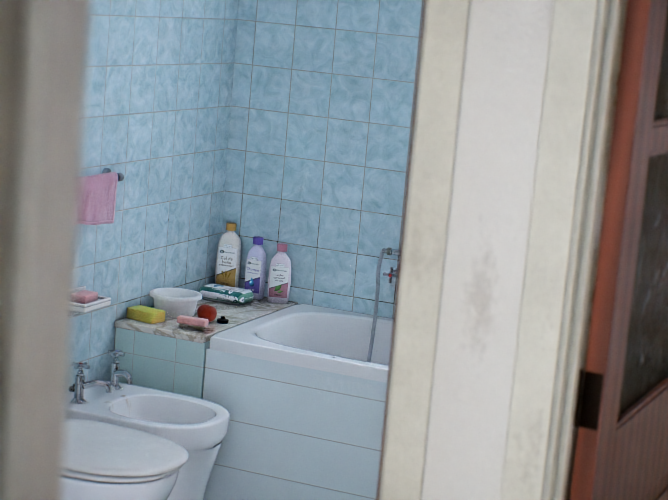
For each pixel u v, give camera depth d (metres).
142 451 3.975
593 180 2.310
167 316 5.056
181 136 5.188
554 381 2.323
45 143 0.801
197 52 5.206
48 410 0.841
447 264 2.378
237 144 5.501
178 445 4.065
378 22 5.243
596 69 2.254
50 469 0.872
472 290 2.367
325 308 5.411
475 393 2.385
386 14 5.228
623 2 2.786
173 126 5.127
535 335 2.324
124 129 4.841
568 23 2.249
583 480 2.447
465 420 2.397
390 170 5.290
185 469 4.475
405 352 2.409
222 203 5.539
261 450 4.821
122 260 4.946
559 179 2.282
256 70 5.438
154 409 4.730
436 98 2.340
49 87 0.797
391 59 5.241
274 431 4.796
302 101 5.385
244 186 5.510
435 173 2.355
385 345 5.296
